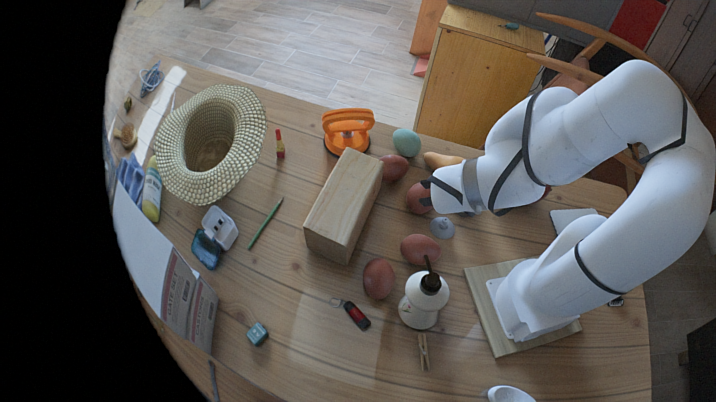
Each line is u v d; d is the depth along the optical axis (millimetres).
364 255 631
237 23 2164
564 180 433
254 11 2343
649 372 588
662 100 330
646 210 280
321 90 1978
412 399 451
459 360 537
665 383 1242
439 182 521
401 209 736
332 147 760
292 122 791
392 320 556
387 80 2233
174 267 274
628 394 540
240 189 608
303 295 521
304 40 2265
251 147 592
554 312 396
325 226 552
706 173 289
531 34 1647
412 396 455
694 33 2257
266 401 485
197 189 475
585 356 601
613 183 1349
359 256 625
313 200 671
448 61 1585
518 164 489
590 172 1324
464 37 1504
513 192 484
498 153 507
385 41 2543
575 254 345
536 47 1563
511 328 577
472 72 1618
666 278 1763
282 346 427
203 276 429
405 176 802
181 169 473
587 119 378
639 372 586
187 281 310
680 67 2383
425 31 2400
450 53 1558
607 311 695
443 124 1825
